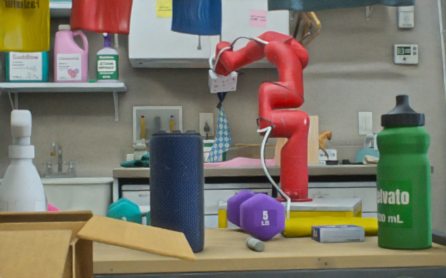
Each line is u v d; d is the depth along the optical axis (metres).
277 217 1.040
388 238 0.930
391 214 0.926
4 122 3.259
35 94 3.273
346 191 2.728
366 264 0.880
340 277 0.875
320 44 3.386
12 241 0.509
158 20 3.005
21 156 0.899
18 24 0.942
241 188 2.698
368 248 0.939
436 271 0.885
